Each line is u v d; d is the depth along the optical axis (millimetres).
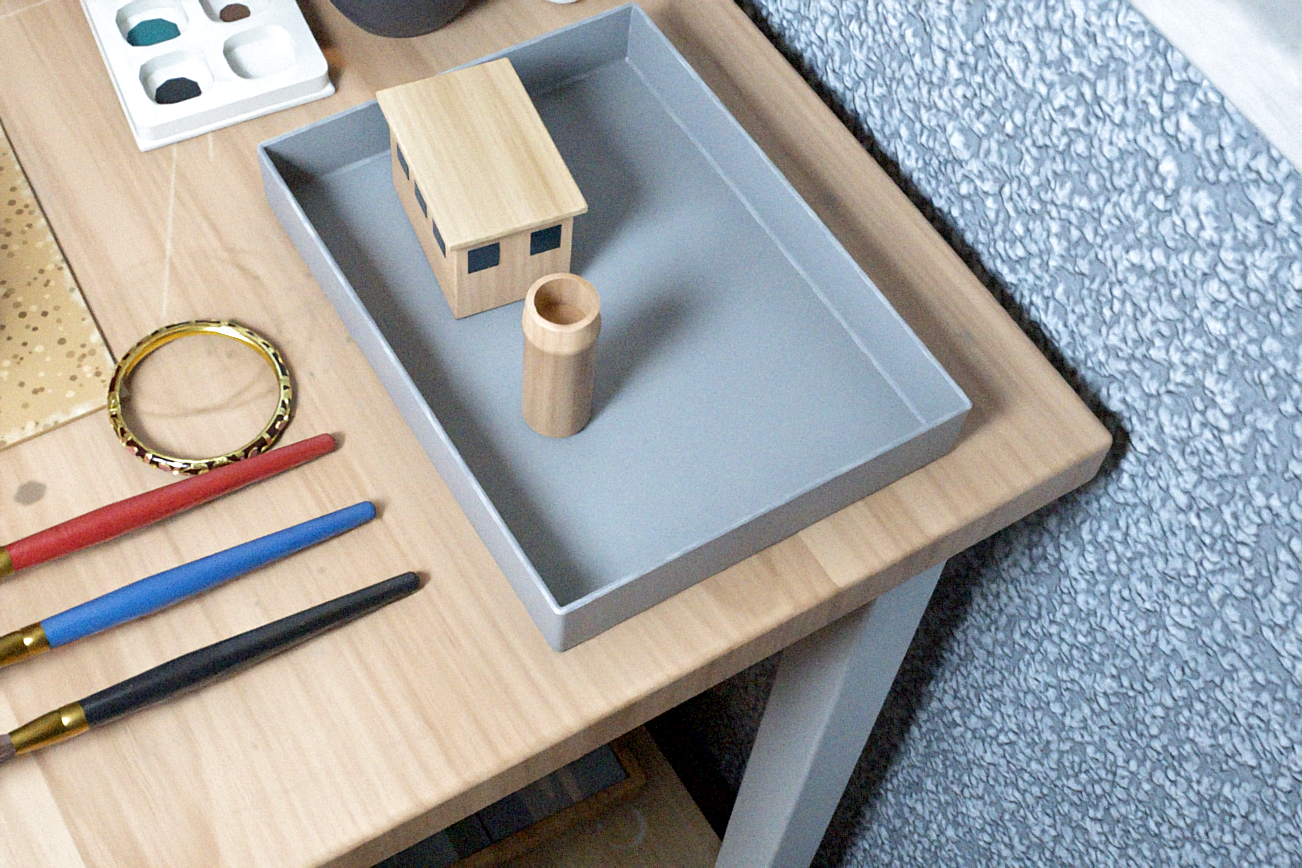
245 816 563
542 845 1156
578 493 635
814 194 723
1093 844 856
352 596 597
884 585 648
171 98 719
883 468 632
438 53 751
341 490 632
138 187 700
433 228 656
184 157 710
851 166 733
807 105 750
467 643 603
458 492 622
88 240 684
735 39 768
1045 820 890
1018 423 669
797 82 757
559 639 593
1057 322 705
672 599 618
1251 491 640
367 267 683
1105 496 727
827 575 627
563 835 1160
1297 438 606
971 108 695
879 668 819
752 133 739
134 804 562
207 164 709
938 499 648
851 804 1116
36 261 673
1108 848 843
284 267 684
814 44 777
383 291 677
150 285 674
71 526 590
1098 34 609
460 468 604
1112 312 670
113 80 725
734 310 685
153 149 711
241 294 675
